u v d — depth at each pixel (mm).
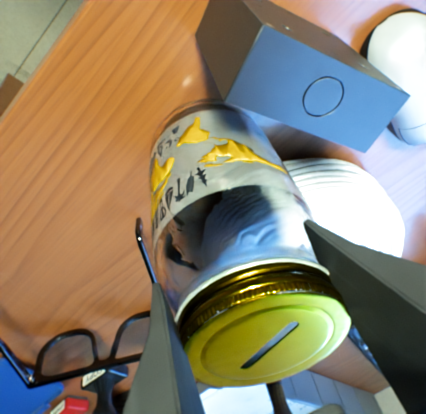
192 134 218
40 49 932
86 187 293
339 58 178
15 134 255
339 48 207
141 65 242
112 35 228
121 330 391
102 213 312
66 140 265
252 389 568
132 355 364
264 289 144
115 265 353
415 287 120
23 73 960
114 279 365
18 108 244
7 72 951
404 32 241
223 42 189
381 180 349
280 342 165
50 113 251
